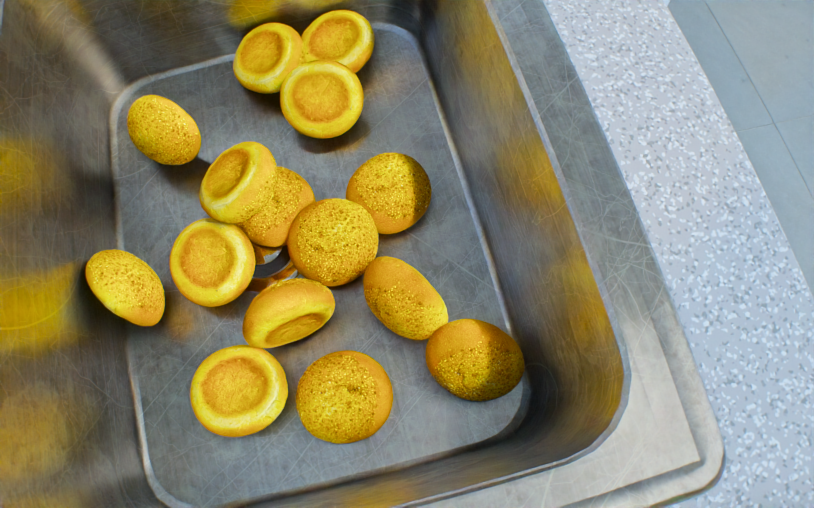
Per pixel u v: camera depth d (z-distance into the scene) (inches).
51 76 17.73
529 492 10.95
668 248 12.68
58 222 16.37
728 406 11.49
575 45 14.56
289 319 16.55
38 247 15.01
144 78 22.30
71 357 15.30
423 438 17.80
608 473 11.03
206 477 17.43
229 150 18.55
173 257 18.41
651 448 11.17
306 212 18.54
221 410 16.62
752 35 58.23
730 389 11.61
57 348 14.73
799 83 56.15
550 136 13.55
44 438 13.09
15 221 14.20
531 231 15.67
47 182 16.23
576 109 13.73
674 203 13.05
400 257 19.76
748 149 53.45
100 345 17.07
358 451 17.69
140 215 20.42
